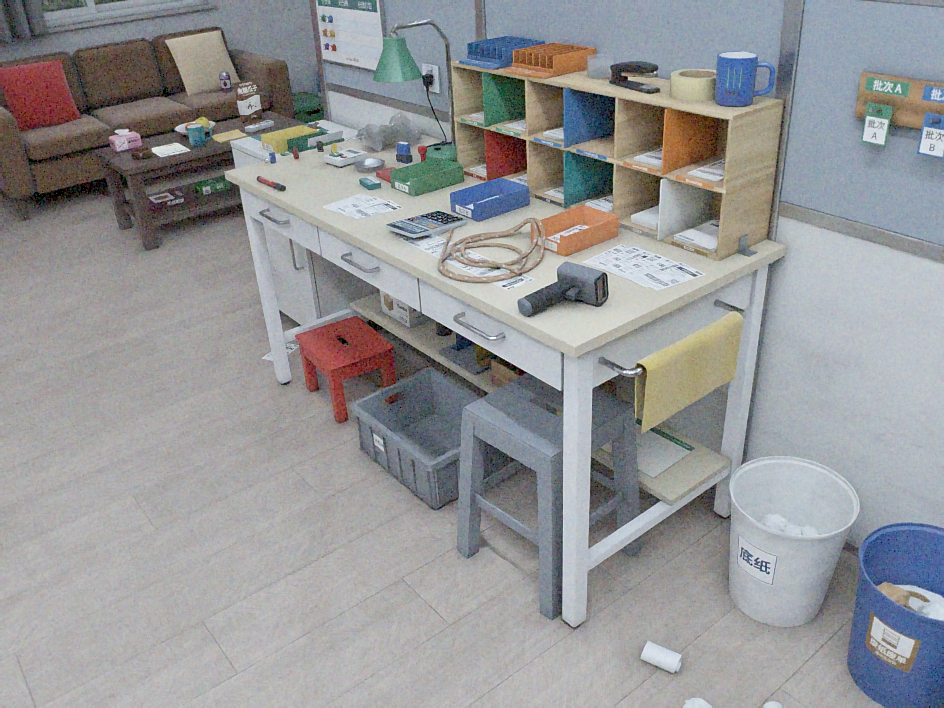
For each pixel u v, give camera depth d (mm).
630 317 1528
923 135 1444
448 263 1787
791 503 1916
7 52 4783
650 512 1914
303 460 2464
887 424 1748
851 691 1666
